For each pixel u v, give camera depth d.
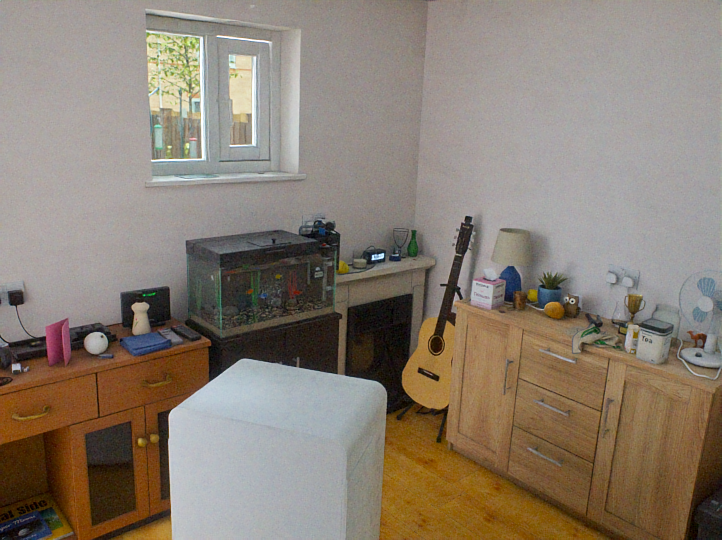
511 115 3.124
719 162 2.434
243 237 2.835
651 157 2.629
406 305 3.577
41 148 2.341
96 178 2.493
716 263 2.491
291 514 1.667
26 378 2.107
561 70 2.887
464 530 2.607
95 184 2.495
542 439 2.747
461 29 3.287
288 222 3.143
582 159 2.866
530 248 2.983
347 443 1.591
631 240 2.742
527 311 2.904
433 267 3.668
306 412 1.703
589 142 2.829
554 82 2.922
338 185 3.300
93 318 2.606
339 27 3.090
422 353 3.414
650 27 2.563
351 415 1.698
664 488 2.360
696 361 2.337
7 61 2.211
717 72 2.397
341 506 1.610
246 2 2.745
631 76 2.647
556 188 2.987
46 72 2.297
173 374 2.433
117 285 2.642
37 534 2.320
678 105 2.520
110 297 2.634
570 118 2.884
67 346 2.243
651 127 2.613
